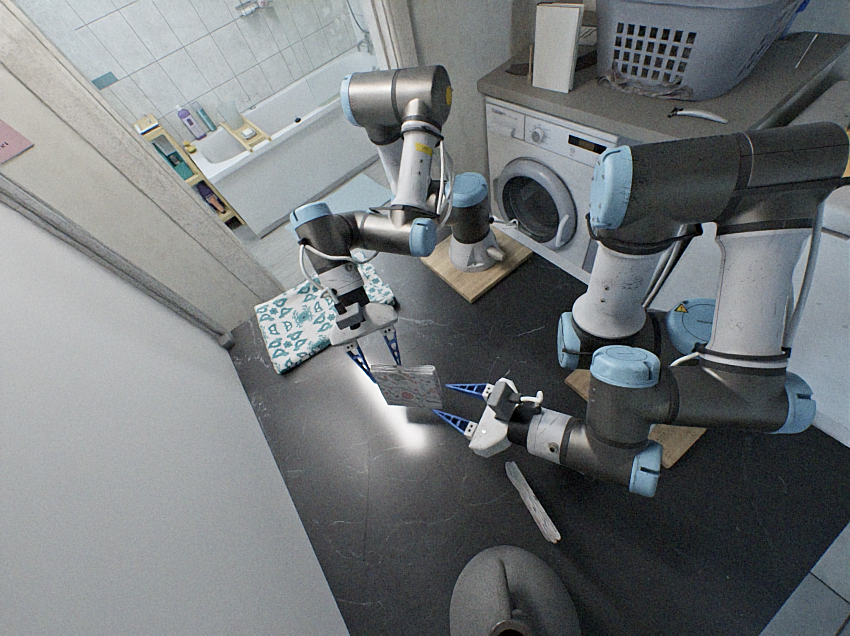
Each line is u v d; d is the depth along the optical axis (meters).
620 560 0.496
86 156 0.777
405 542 0.568
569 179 1.282
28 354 0.371
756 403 0.304
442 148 0.508
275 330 0.850
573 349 0.471
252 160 2.253
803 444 0.519
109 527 0.319
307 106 2.791
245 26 2.332
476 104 1.365
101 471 0.350
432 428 0.659
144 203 0.894
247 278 1.184
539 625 0.338
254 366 0.839
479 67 1.271
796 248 0.285
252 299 1.266
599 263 0.383
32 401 0.338
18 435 0.306
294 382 0.787
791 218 0.272
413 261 0.906
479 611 0.358
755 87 0.926
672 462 0.530
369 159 2.805
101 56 2.029
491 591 0.366
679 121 0.924
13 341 0.366
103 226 0.871
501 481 0.584
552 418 0.415
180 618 0.318
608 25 0.973
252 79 2.525
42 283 0.466
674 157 0.282
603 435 0.356
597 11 0.982
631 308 0.404
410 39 1.042
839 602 1.014
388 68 1.107
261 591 0.426
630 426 0.339
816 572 1.056
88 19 1.923
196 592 0.350
